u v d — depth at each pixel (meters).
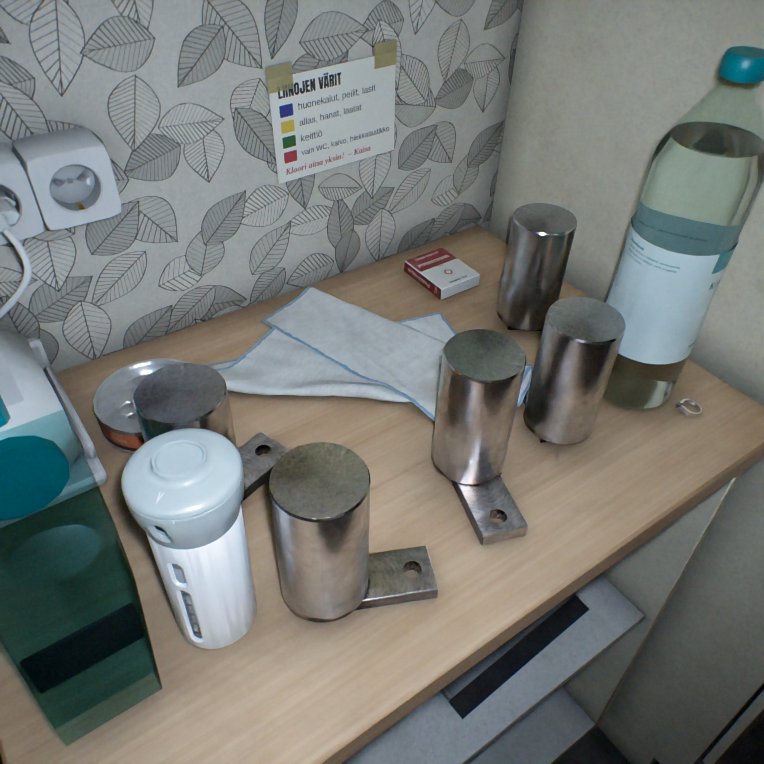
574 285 0.878
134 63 0.582
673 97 0.678
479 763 1.115
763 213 0.647
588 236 0.829
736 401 0.700
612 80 0.726
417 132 0.801
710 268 0.574
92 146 0.560
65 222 0.581
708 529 0.811
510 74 0.835
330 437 0.645
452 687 0.863
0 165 0.529
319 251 0.815
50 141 0.562
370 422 0.661
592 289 0.855
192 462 0.396
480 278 0.855
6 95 0.543
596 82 0.742
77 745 0.441
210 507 0.384
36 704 0.459
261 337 0.754
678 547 0.849
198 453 0.400
